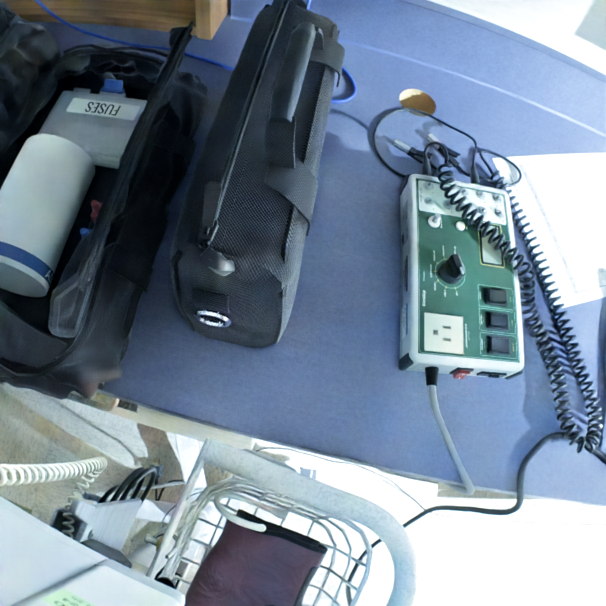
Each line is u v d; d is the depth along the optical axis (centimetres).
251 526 45.8
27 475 22.8
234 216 33.0
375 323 51.3
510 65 60.8
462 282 49.2
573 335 51.8
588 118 64.1
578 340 53.2
